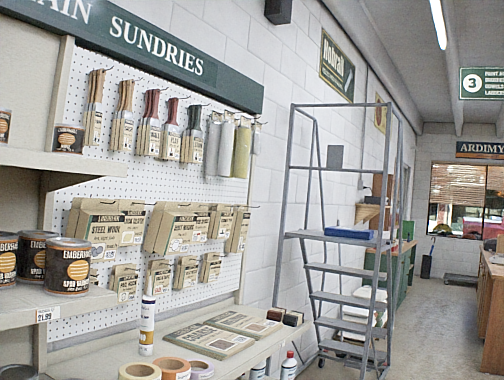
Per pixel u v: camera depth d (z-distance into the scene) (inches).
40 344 42.96
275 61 94.51
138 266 57.62
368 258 185.98
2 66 38.79
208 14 70.66
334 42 130.65
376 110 188.79
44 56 43.13
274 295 95.39
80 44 47.71
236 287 82.35
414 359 138.12
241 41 80.91
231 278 80.43
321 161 125.62
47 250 33.74
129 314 56.31
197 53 64.85
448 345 153.24
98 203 46.04
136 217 53.63
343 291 159.17
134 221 53.39
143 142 54.41
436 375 123.53
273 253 99.91
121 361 49.79
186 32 65.77
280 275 104.45
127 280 52.63
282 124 99.72
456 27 142.79
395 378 121.47
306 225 109.22
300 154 110.74
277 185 99.31
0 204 39.81
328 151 91.74
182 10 64.38
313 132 110.20
